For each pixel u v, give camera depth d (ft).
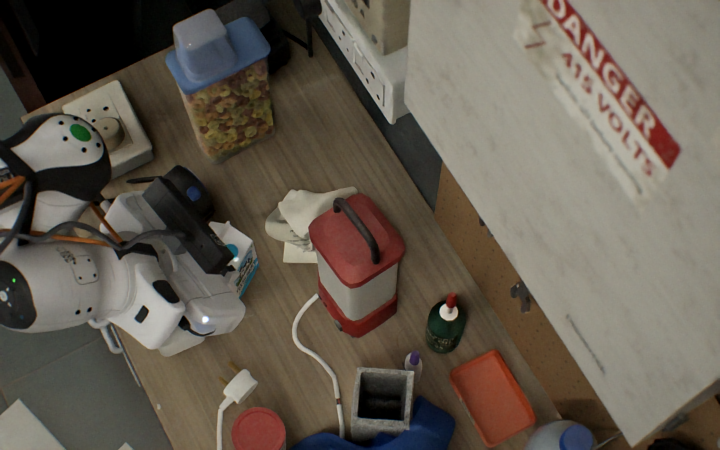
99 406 6.748
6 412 4.453
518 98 1.984
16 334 6.965
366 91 4.384
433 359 4.009
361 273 3.444
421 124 2.648
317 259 3.786
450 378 3.912
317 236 3.504
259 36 3.853
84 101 4.378
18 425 4.428
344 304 3.772
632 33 1.472
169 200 3.500
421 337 4.048
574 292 2.193
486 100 2.146
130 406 6.750
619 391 2.212
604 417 3.335
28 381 6.819
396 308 4.018
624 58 1.529
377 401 3.908
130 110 4.356
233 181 4.346
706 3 1.264
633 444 2.281
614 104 1.628
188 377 3.978
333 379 3.958
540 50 1.788
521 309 3.393
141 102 4.518
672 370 1.896
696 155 1.466
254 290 4.134
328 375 3.982
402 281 4.150
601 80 1.630
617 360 2.139
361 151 4.407
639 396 2.114
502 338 4.045
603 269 1.988
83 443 6.638
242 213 4.282
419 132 3.955
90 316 3.171
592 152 1.790
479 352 4.020
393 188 4.330
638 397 2.122
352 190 4.187
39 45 4.672
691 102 1.411
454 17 2.089
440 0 2.115
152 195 3.528
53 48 4.952
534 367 3.816
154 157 4.398
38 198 3.023
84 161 3.037
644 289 1.851
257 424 3.660
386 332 4.057
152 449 6.625
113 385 6.812
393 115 3.685
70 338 6.954
